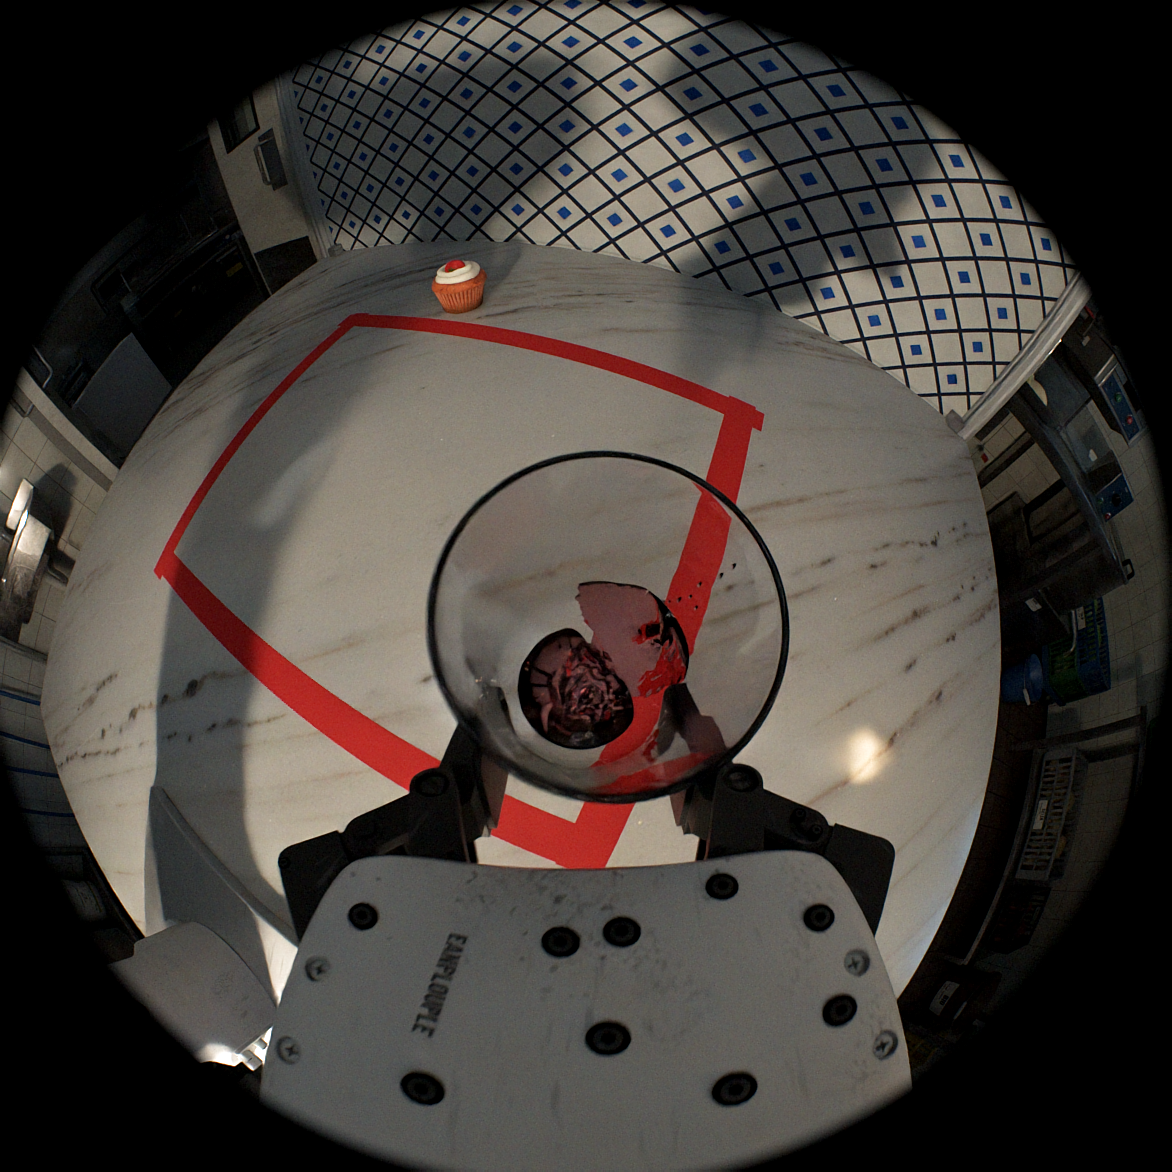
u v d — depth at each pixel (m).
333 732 0.244
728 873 0.053
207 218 2.072
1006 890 0.473
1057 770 0.537
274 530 0.299
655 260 0.477
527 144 0.306
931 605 0.297
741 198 0.310
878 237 0.248
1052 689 0.796
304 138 0.214
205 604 0.270
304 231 0.627
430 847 0.066
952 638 0.286
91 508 0.527
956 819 0.217
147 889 0.131
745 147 0.223
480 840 0.226
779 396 0.378
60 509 0.374
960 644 0.284
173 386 1.542
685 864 0.056
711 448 0.341
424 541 0.298
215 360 0.426
